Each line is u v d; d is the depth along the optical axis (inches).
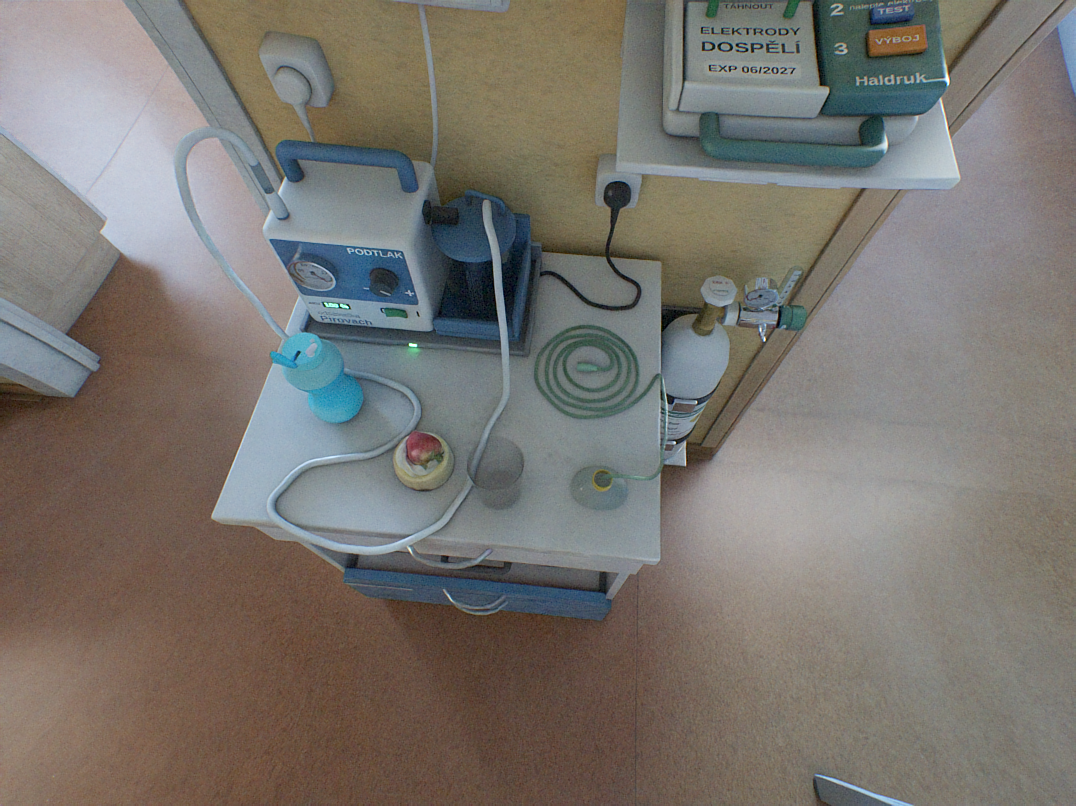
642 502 30.94
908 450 69.50
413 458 29.57
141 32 103.87
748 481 67.27
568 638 58.92
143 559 62.38
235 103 32.89
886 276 82.29
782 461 68.55
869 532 64.67
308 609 59.97
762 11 22.34
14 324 64.83
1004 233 85.91
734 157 20.16
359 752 54.27
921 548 63.98
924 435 70.48
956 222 87.11
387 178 30.36
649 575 62.00
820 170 21.24
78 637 59.26
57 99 95.07
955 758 55.66
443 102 31.80
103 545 63.14
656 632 59.32
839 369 74.80
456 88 31.01
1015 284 81.53
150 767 54.51
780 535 64.31
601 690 56.75
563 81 30.07
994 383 74.08
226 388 72.22
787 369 74.70
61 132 92.07
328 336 35.37
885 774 54.67
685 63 21.10
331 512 30.47
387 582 47.80
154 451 68.13
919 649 59.30
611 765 53.95
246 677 57.12
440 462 29.17
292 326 36.10
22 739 56.18
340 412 31.47
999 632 60.49
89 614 60.12
